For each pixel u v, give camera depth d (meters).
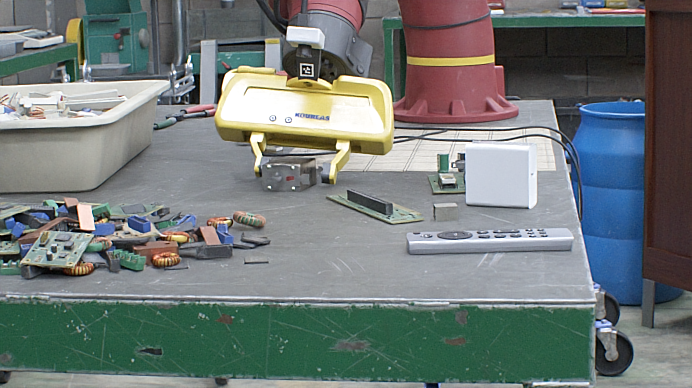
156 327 0.936
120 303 0.936
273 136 1.376
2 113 1.481
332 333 0.915
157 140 1.742
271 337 0.923
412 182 1.360
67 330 0.948
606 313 3.656
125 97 1.680
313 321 0.916
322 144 1.378
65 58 5.238
